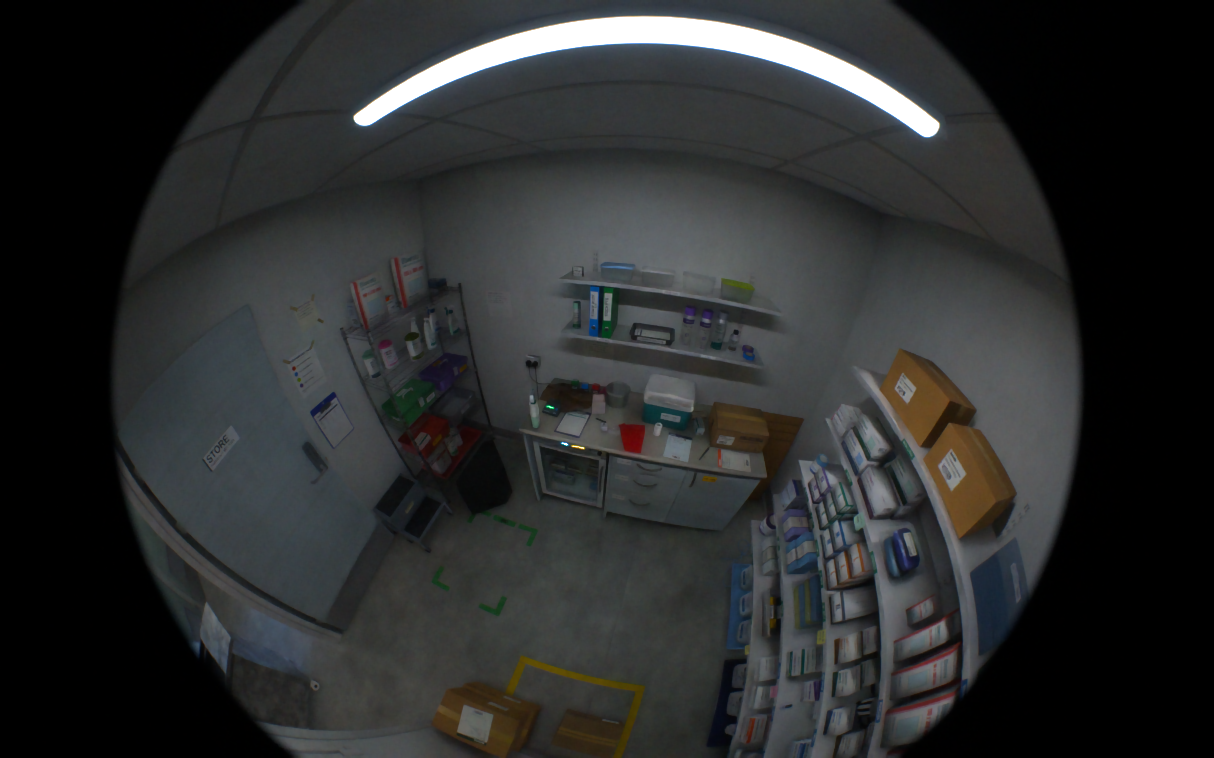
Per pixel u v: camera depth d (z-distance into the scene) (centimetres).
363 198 112.2
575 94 50.5
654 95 48.4
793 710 36.8
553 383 211.2
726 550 182.1
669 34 17.1
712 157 108.6
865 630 40.1
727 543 187.2
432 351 218.9
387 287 157.3
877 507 58.1
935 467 37.4
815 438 162.0
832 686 29.4
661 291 136.9
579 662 115.9
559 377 216.5
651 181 125.6
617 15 15.0
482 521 200.3
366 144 51.8
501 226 160.0
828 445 143.5
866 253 104.7
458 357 217.5
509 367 224.5
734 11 9.9
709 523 182.0
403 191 140.3
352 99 22.5
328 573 97.9
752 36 12.8
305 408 107.6
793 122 41.7
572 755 55.6
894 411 62.7
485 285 187.6
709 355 149.2
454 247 175.6
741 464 148.6
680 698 90.2
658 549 187.5
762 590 117.2
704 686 95.1
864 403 113.4
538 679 103.3
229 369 50.8
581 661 116.6
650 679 104.6
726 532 195.7
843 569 61.2
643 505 181.2
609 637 131.5
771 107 38.3
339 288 119.2
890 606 31.8
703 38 16.3
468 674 97.7
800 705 37.7
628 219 141.2
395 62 17.5
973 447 25.7
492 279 183.6
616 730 67.6
